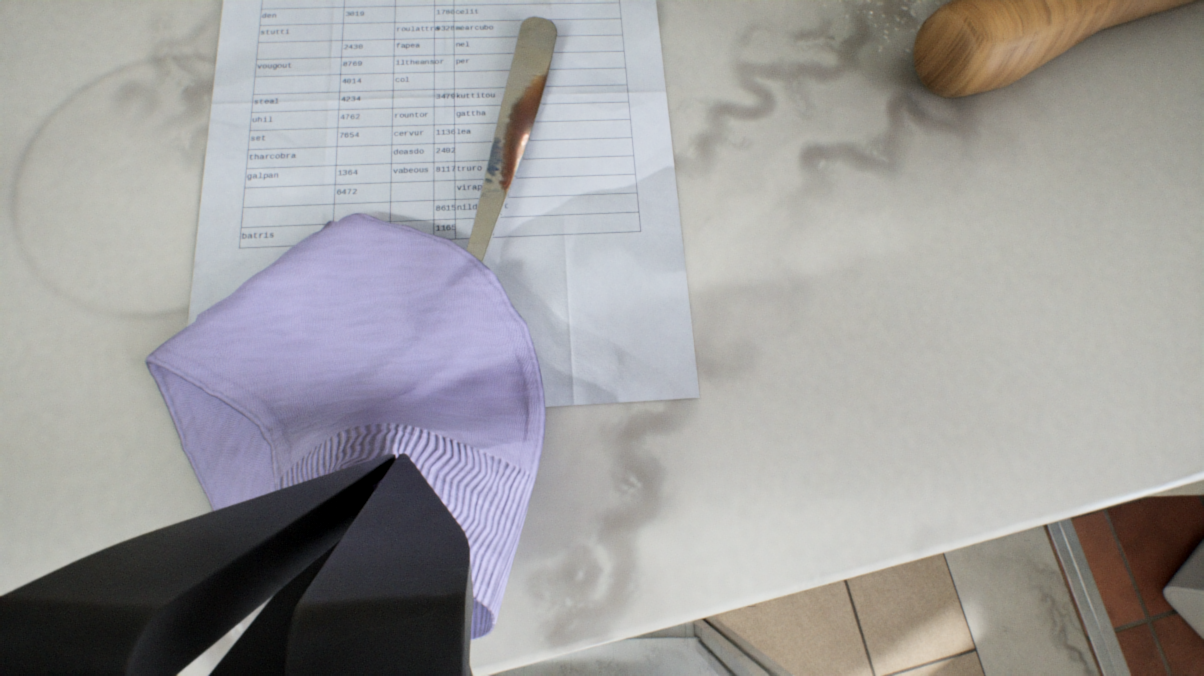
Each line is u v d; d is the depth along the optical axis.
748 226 0.238
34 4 0.245
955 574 1.086
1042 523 0.217
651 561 0.205
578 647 0.197
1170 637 1.079
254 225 0.226
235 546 0.086
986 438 0.222
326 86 0.242
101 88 0.237
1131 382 0.231
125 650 0.065
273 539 0.092
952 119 0.256
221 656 0.190
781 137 0.249
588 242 0.232
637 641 0.891
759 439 0.217
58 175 0.227
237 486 0.197
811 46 0.261
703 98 0.251
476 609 0.169
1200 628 1.058
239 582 0.084
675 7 0.262
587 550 0.204
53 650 0.065
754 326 0.228
